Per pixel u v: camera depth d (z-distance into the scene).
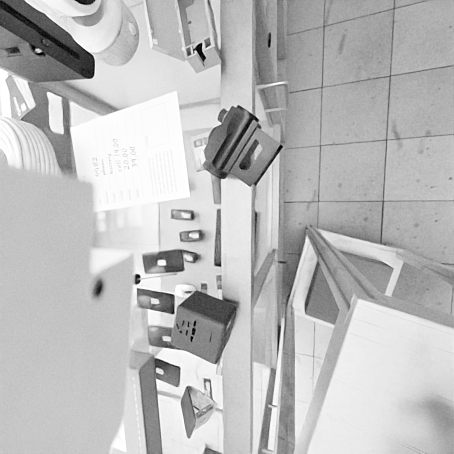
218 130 0.229
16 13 0.233
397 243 1.013
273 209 0.762
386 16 0.959
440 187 0.946
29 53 0.252
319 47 1.052
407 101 0.959
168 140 0.291
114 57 0.281
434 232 0.965
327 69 1.049
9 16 0.226
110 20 0.247
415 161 0.967
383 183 1.012
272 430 1.291
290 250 1.174
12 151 0.312
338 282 0.307
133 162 0.312
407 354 0.212
